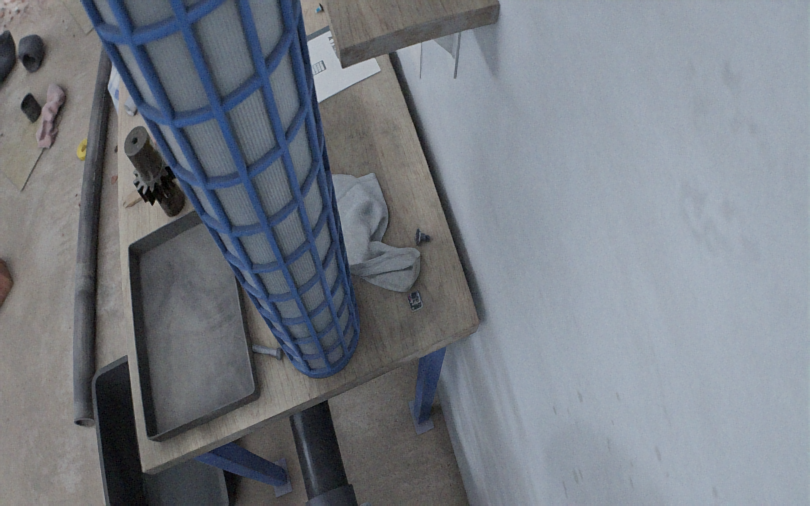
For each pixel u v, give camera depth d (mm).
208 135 263
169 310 732
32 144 1804
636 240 321
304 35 301
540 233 488
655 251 301
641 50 255
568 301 462
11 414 1470
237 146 276
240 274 452
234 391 701
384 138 822
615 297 371
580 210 393
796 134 159
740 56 180
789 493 205
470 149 634
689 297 275
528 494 770
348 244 754
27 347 1545
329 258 474
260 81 251
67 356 1542
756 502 236
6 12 2126
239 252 379
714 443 275
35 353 1540
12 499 1382
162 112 235
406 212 785
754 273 211
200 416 653
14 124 1844
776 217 186
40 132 1761
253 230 353
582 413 489
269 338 727
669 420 327
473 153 626
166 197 732
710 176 228
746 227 209
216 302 737
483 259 708
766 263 200
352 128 827
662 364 323
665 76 241
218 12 203
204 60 215
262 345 724
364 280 753
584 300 427
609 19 275
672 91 239
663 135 260
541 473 676
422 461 1489
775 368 206
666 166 266
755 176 194
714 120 213
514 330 649
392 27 408
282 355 718
